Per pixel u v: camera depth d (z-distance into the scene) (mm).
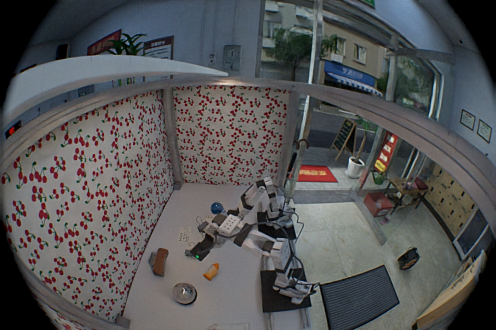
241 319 331
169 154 793
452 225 954
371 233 1495
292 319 329
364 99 207
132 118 442
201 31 1008
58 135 151
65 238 147
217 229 347
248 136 790
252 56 1166
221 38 1069
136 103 449
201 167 875
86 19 470
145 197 558
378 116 179
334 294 934
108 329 112
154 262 430
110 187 350
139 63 93
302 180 2441
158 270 409
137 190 503
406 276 849
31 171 74
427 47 762
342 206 1944
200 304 361
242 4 896
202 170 885
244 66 1211
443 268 604
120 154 401
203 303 366
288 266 330
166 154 756
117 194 383
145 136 545
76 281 127
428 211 1654
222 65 1199
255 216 737
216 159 853
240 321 325
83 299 117
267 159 854
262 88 672
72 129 193
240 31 1042
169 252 516
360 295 861
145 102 508
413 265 864
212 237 360
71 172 199
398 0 507
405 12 587
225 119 743
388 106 156
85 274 170
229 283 445
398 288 771
